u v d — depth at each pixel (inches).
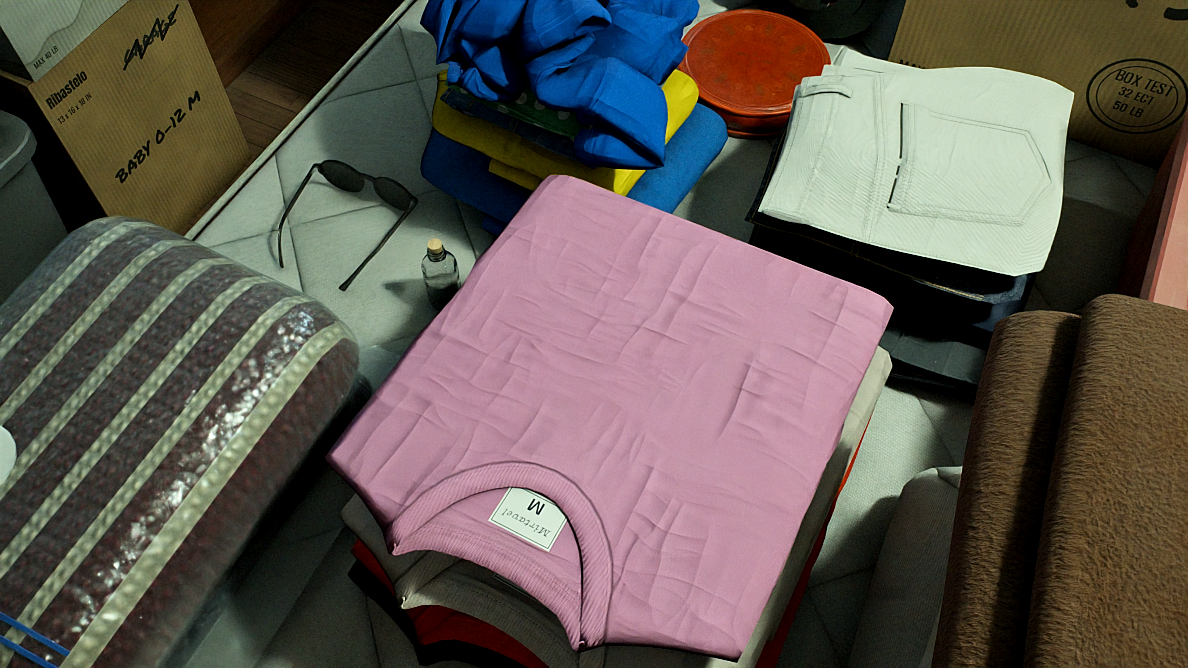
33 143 60.59
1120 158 50.07
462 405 30.78
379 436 30.32
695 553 28.12
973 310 40.24
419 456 29.78
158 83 68.65
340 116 51.69
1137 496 20.71
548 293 33.48
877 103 39.87
